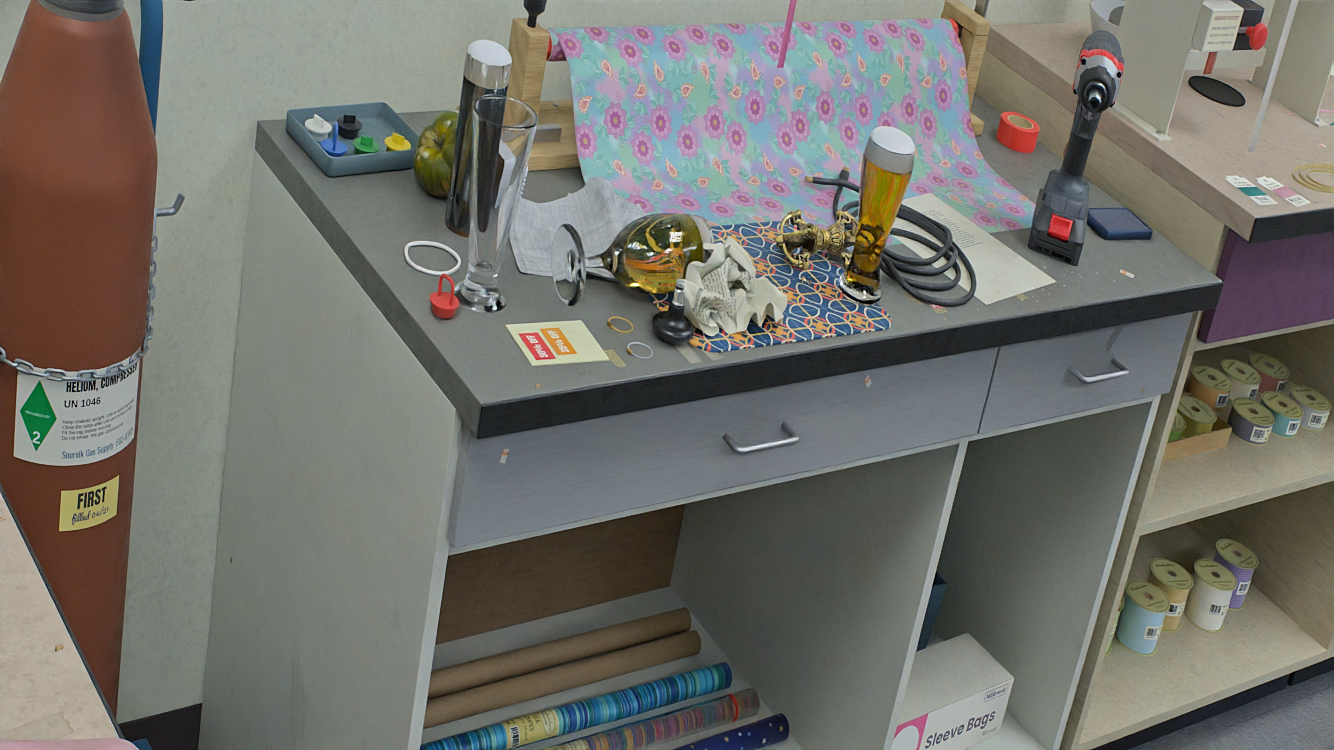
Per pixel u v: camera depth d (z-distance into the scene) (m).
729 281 2.287
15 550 1.492
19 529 1.515
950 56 2.904
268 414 2.447
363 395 2.224
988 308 2.503
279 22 2.371
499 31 2.577
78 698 1.380
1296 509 3.612
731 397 2.277
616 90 2.518
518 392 2.041
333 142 2.343
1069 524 3.036
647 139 2.546
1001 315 2.496
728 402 2.277
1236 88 3.226
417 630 2.163
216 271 2.456
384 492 2.201
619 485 2.220
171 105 2.326
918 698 2.970
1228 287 2.844
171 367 2.472
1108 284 2.663
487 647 2.965
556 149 2.509
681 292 2.196
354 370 2.238
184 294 2.441
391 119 2.472
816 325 2.334
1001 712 3.095
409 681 2.189
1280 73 3.218
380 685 2.251
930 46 2.884
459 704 2.797
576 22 2.649
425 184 2.338
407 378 2.133
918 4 3.046
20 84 1.891
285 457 2.416
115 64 1.905
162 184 2.361
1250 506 3.697
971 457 3.203
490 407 2.010
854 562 2.825
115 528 2.094
